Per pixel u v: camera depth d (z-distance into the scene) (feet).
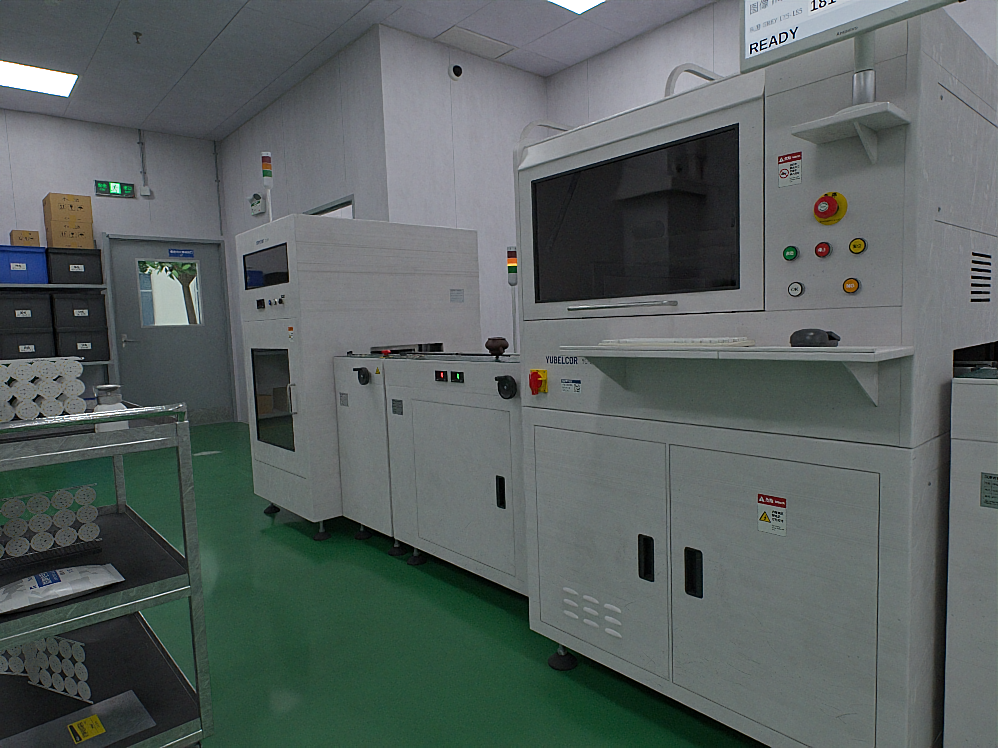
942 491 4.036
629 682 5.880
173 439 4.313
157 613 7.721
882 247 3.619
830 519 3.970
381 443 9.114
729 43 14.127
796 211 3.964
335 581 8.496
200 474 15.303
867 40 3.380
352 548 9.747
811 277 3.930
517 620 7.187
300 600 7.939
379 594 8.029
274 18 14.281
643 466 5.027
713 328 4.463
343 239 10.094
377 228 10.491
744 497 4.396
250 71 17.126
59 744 4.403
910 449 3.606
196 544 4.436
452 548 7.991
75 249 18.939
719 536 4.570
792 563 4.179
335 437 10.144
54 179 20.069
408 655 6.512
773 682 4.353
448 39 15.676
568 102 17.798
